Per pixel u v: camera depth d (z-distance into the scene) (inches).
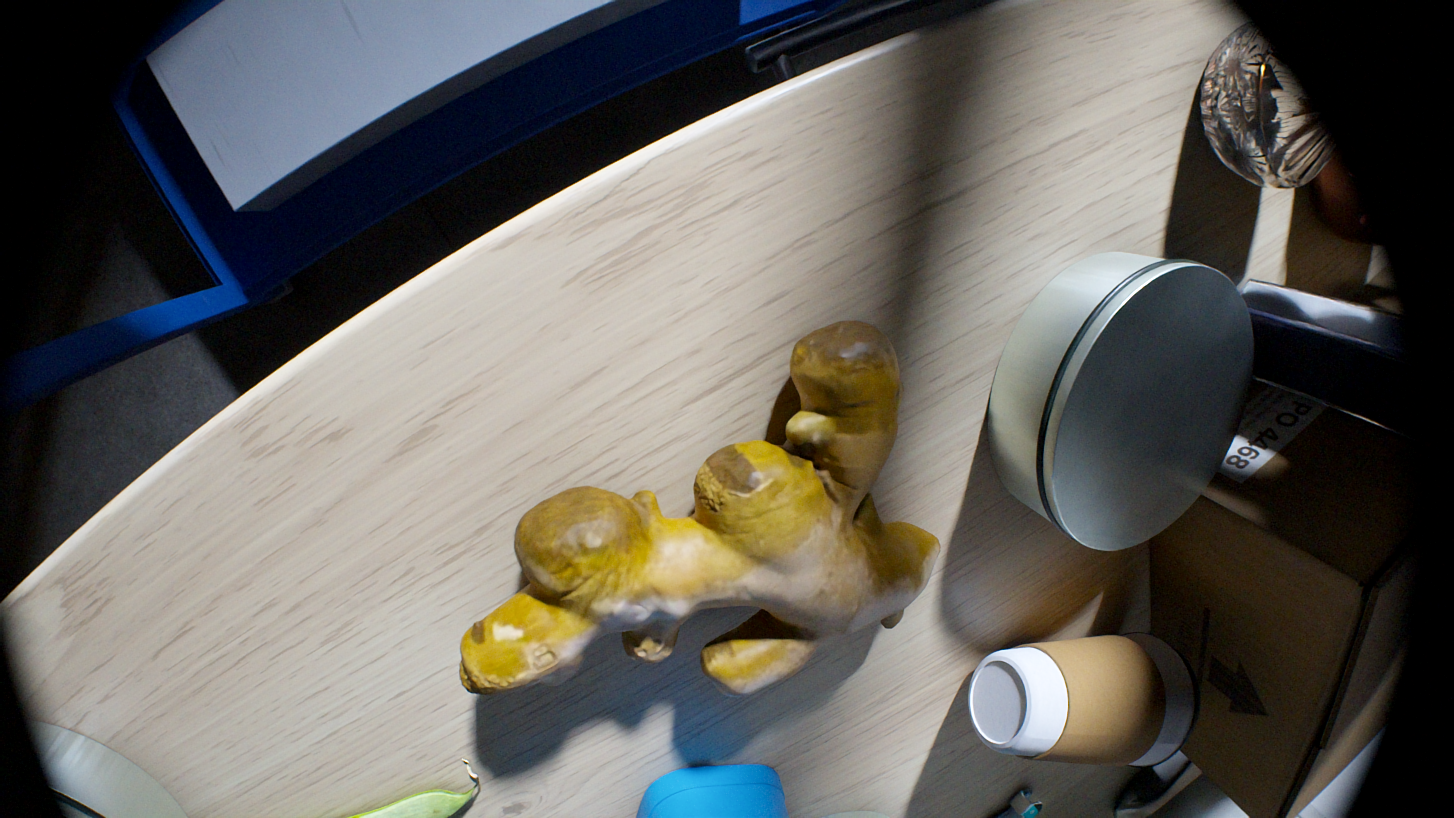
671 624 6.65
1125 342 6.38
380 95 20.40
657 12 24.71
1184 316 6.47
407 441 6.15
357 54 19.47
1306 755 8.23
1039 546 9.37
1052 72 6.07
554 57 24.58
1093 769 13.85
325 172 23.65
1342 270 8.85
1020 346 7.27
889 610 7.30
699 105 34.48
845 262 6.53
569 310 6.03
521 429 6.43
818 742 10.01
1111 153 6.70
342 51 19.25
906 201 6.38
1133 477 7.39
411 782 8.19
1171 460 7.49
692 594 6.38
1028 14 5.70
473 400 6.16
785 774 10.18
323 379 5.65
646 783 9.38
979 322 7.29
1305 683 7.46
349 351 5.61
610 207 5.69
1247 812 10.47
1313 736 7.84
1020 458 7.51
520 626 6.13
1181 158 6.97
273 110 19.43
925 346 7.24
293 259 25.72
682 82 33.64
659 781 9.30
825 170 6.03
